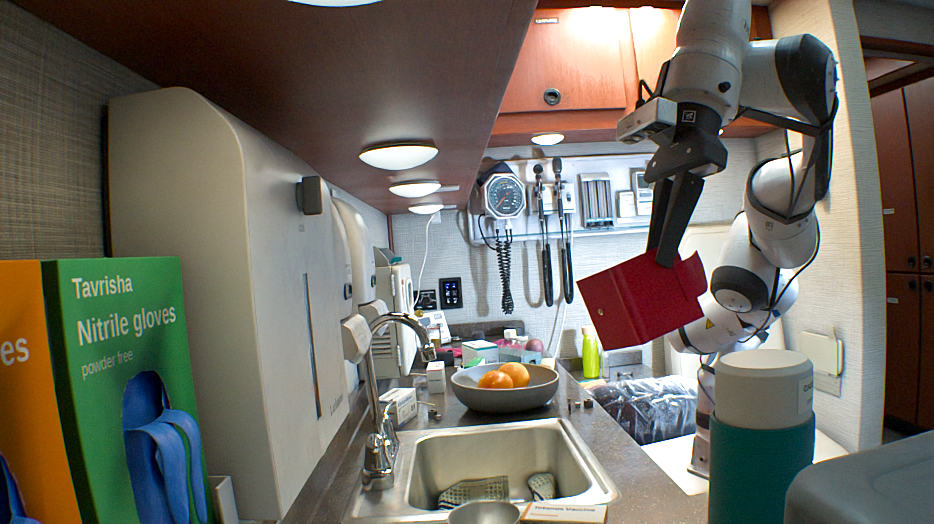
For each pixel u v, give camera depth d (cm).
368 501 76.1
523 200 215.0
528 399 112.5
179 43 35.0
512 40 42.1
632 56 199.9
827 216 182.6
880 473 21.1
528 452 105.2
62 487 18.7
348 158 88.8
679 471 122.3
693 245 213.0
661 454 134.3
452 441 105.0
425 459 102.8
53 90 28.6
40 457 17.7
